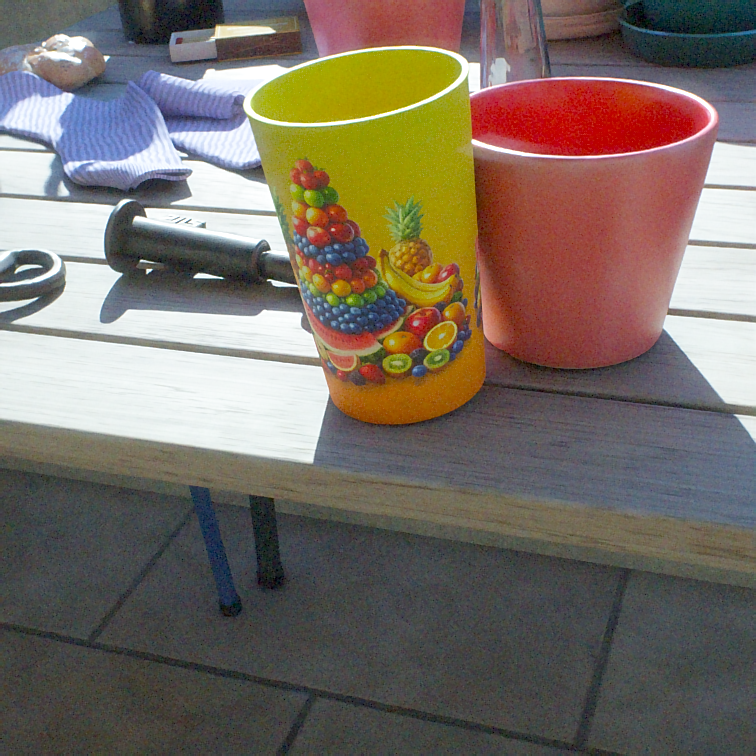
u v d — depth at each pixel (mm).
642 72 822
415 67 441
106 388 496
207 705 1322
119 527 1624
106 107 831
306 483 440
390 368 435
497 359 491
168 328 540
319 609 1446
